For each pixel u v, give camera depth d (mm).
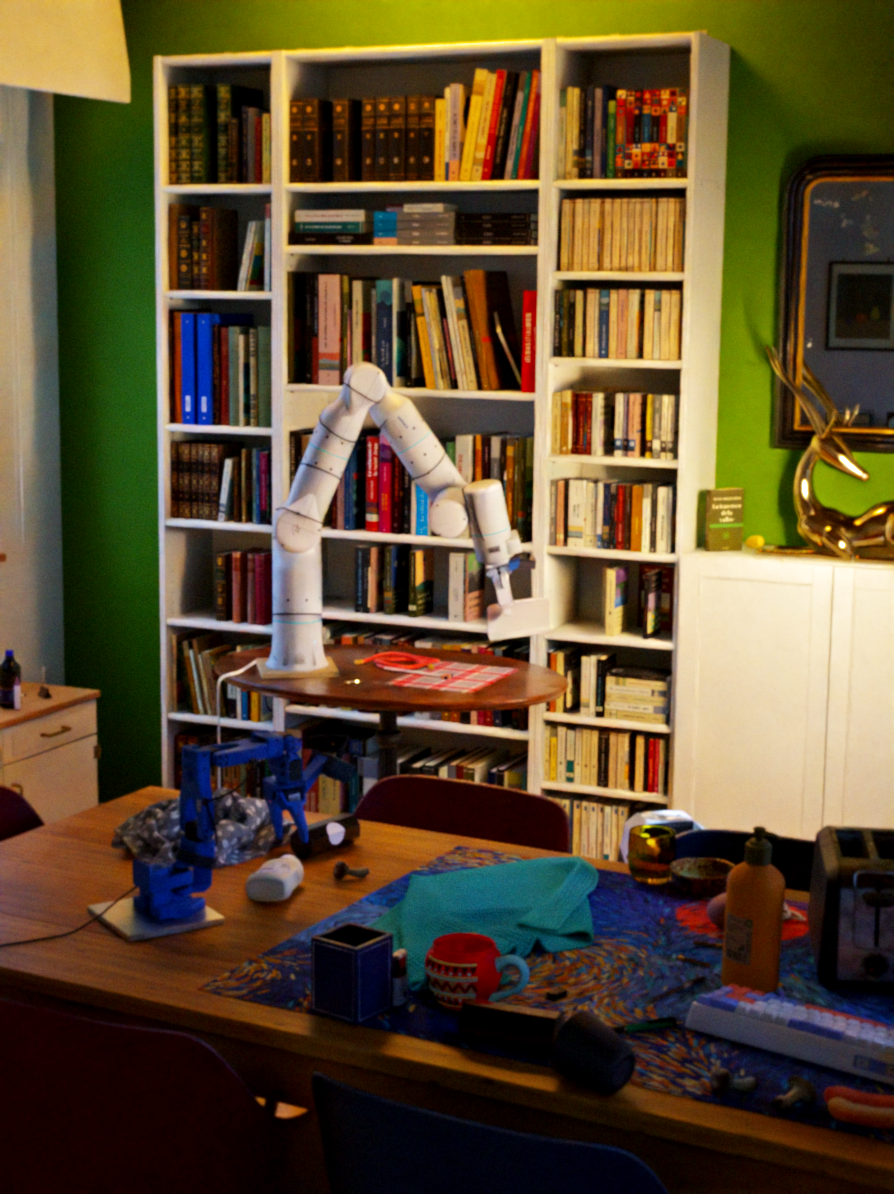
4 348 5687
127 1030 2401
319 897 3028
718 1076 2287
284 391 5307
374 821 3646
